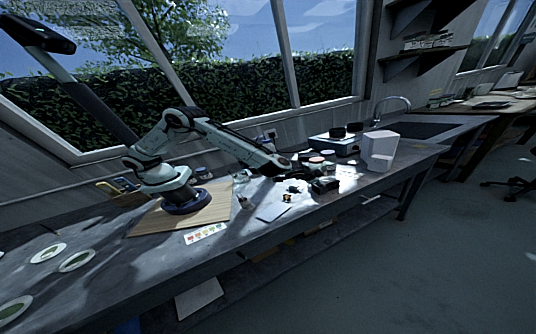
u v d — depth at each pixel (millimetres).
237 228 524
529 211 1241
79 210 788
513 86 1810
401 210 1258
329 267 1086
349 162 798
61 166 693
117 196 713
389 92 1366
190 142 874
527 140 2079
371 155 737
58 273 469
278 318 883
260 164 336
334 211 662
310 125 1178
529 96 1400
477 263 979
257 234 490
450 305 828
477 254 1024
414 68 1344
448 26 1260
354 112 1307
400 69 1133
